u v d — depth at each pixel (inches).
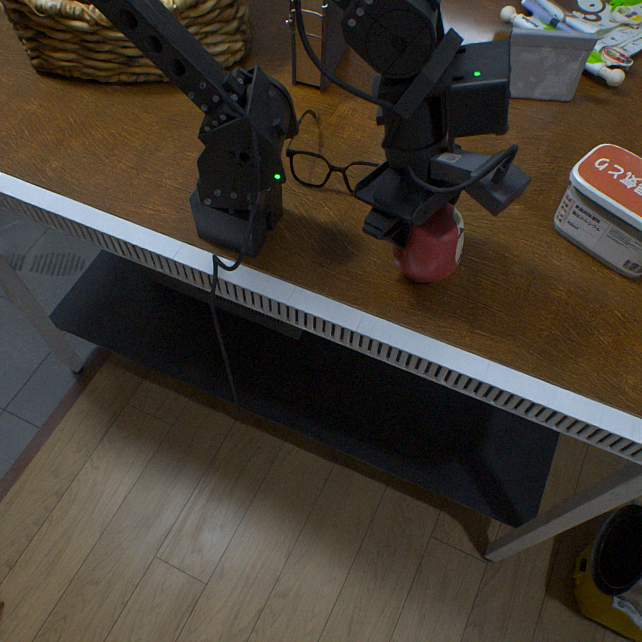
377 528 55.52
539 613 52.07
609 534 47.13
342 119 32.20
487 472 48.80
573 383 24.71
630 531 47.34
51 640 51.01
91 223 28.87
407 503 56.63
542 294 26.82
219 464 58.43
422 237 24.05
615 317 26.25
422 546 54.75
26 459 58.64
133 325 55.41
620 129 31.88
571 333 25.85
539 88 32.29
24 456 58.78
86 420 60.60
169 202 29.36
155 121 32.09
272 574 53.58
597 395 24.45
